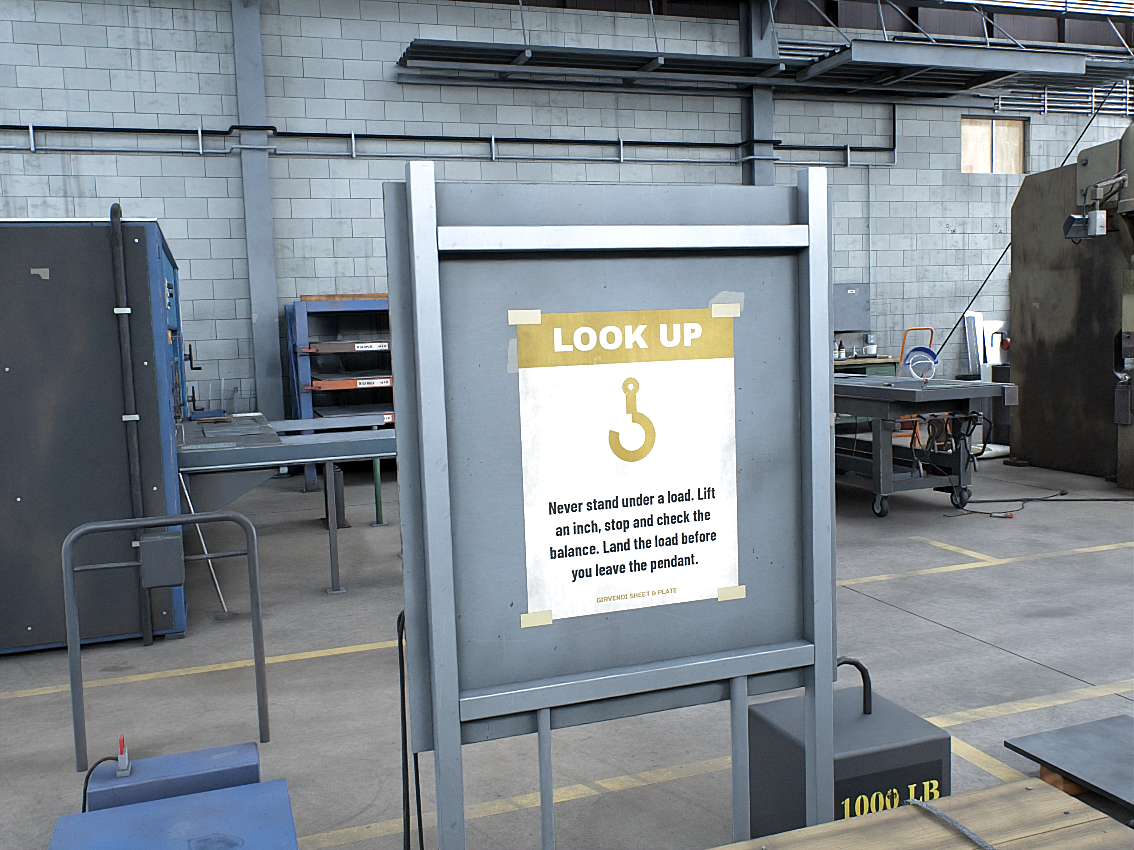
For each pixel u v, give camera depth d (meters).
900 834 1.614
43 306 4.745
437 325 1.752
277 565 6.590
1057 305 9.141
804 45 12.491
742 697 2.011
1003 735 3.580
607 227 1.839
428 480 1.767
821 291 1.993
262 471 5.741
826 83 11.897
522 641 1.891
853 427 13.146
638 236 1.859
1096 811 1.665
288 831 2.323
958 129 13.318
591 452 1.906
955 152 13.330
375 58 10.843
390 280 1.761
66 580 2.580
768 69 11.531
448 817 1.827
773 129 12.442
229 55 10.372
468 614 1.853
